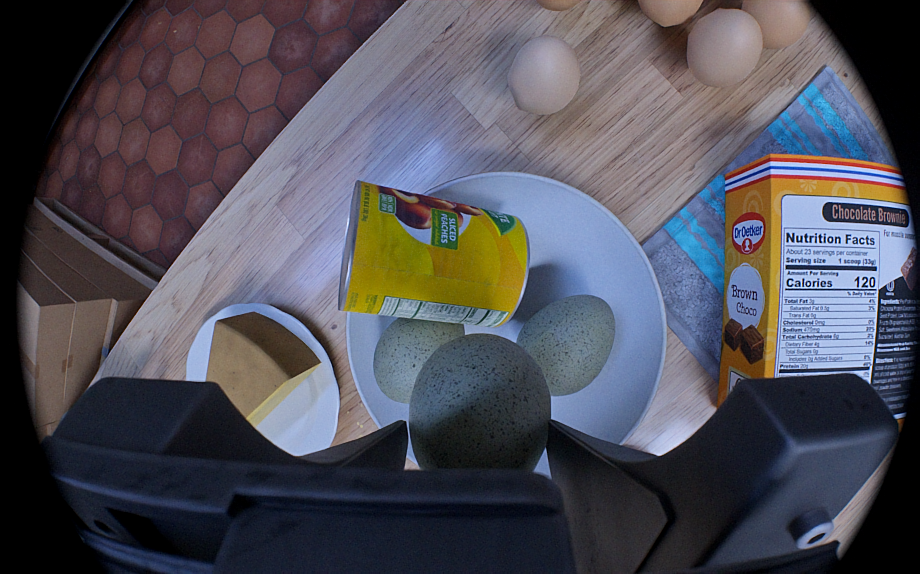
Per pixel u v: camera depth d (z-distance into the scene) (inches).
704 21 8.28
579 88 11.31
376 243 7.75
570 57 8.45
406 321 10.33
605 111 11.26
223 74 45.62
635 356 10.53
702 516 2.01
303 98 44.32
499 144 11.79
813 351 8.60
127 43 47.71
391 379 9.90
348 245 8.79
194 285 13.79
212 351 11.16
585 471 3.99
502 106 11.68
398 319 10.63
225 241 13.44
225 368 11.12
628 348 10.72
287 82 44.45
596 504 3.65
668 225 11.12
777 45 8.59
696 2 8.37
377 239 7.76
